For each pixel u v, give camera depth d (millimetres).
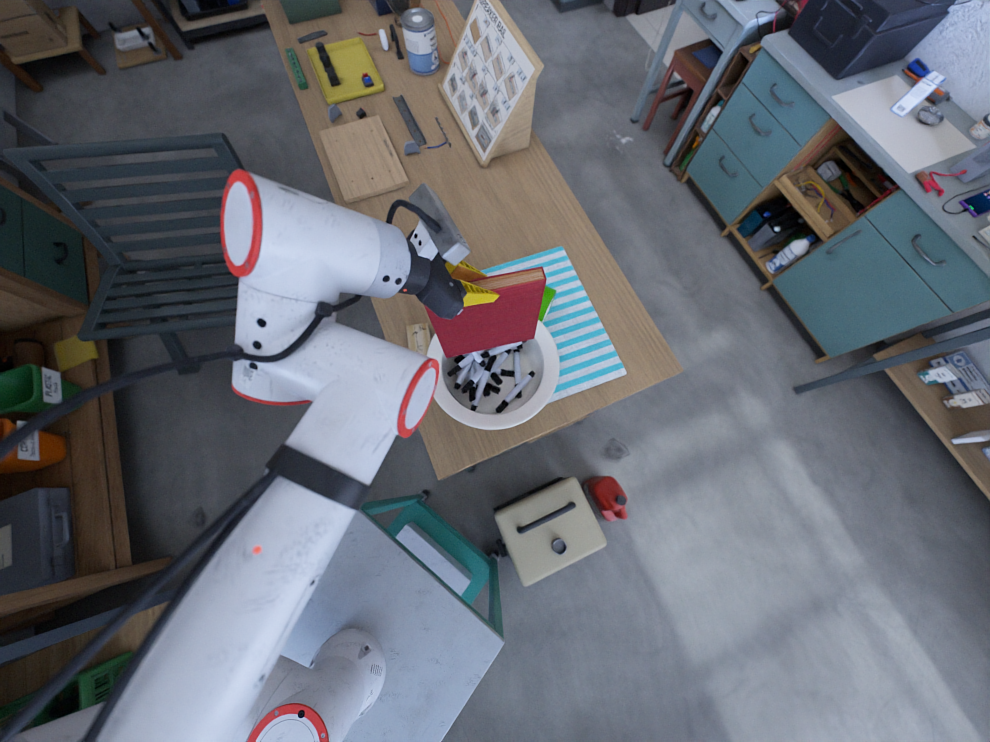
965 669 1416
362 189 999
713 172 1924
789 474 1637
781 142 1565
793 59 1408
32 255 1398
